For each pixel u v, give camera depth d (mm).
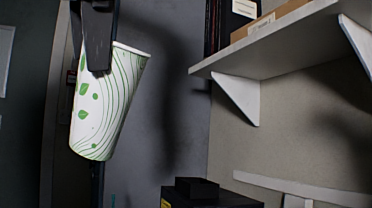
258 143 835
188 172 1112
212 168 1108
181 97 1129
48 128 1618
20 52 1749
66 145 1670
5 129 1665
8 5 1729
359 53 376
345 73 541
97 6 217
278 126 753
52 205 1593
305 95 662
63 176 1642
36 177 1722
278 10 565
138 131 1049
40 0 1829
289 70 705
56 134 1651
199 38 1186
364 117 482
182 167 1104
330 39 467
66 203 1631
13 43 1731
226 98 1061
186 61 1152
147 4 1109
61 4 1710
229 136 1009
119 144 1016
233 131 987
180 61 1142
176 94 1122
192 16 1183
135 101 1055
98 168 1063
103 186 985
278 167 731
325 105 593
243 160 903
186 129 1125
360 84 498
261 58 636
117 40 1048
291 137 696
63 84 1696
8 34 1736
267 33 496
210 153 1140
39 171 1583
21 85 1737
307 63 627
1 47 1709
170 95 1112
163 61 1113
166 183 1072
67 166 1659
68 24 1723
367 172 457
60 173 1637
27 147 1718
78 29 288
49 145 1611
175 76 1127
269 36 500
